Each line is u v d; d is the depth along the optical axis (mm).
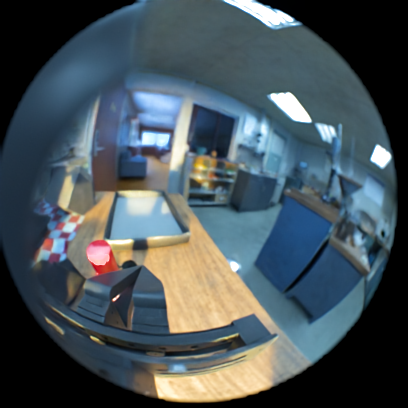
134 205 434
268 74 1001
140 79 1360
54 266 102
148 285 65
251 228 2104
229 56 886
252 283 1049
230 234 1854
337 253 469
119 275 73
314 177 2981
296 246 866
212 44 697
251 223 2275
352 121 540
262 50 565
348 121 644
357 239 478
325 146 2394
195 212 2318
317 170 2966
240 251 1520
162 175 4351
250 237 1844
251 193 2510
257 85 1426
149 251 270
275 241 1098
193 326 130
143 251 265
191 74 1547
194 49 836
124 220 340
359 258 246
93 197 360
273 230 1137
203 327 130
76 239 215
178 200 566
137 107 3797
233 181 2568
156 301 52
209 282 222
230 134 2541
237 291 204
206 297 188
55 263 108
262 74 1063
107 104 866
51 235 173
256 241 1760
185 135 2118
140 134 9272
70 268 130
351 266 292
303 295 645
